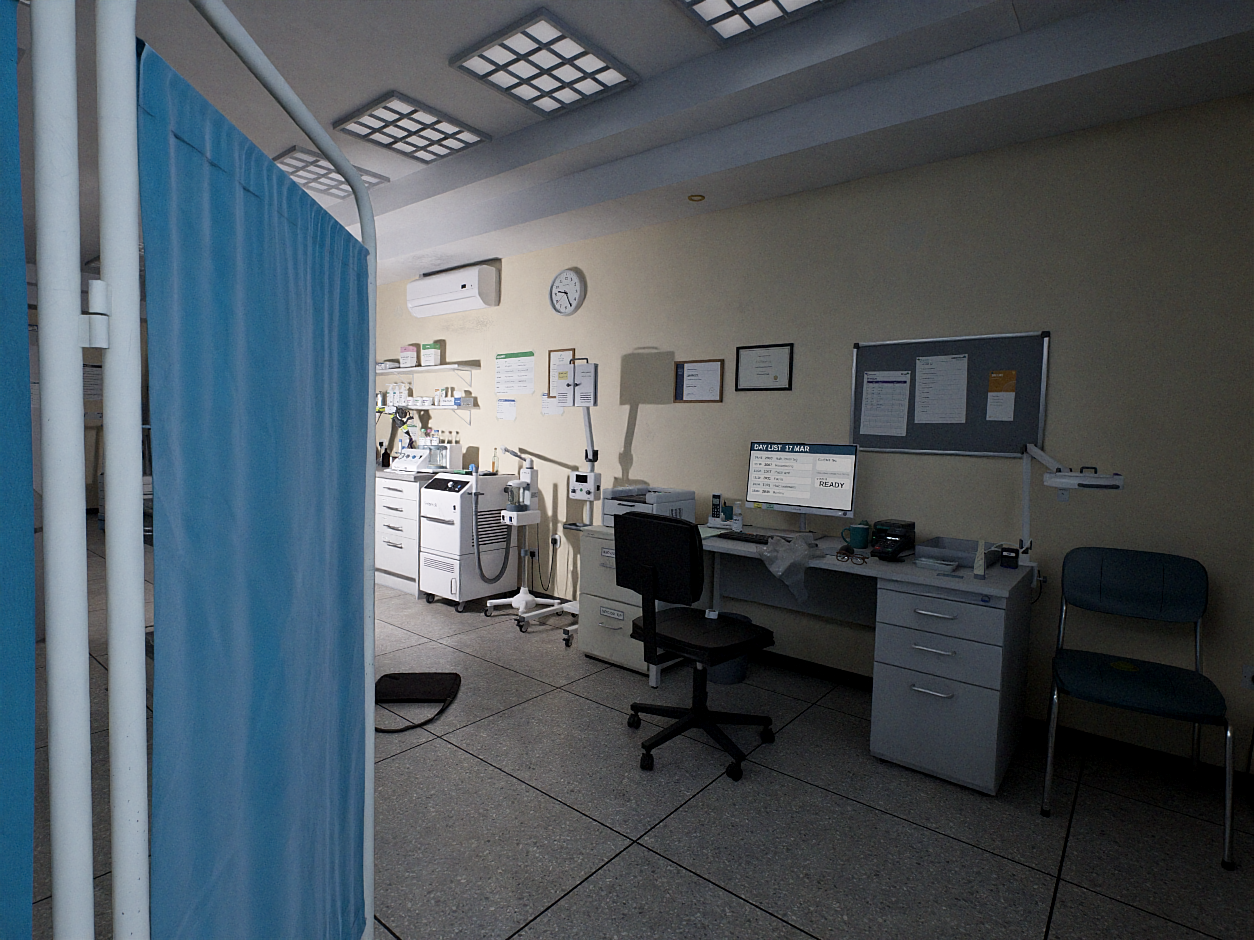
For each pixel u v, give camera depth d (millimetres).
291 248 770
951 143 2692
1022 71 2270
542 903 1674
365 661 1109
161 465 519
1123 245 2472
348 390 994
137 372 480
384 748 2452
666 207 3553
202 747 598
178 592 554
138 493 484
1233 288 2283
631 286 3974
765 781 2292
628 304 3992
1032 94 2295
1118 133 2472
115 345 468
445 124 3490
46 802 2052
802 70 2538
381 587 4867
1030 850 1946
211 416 605
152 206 508
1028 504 2567
